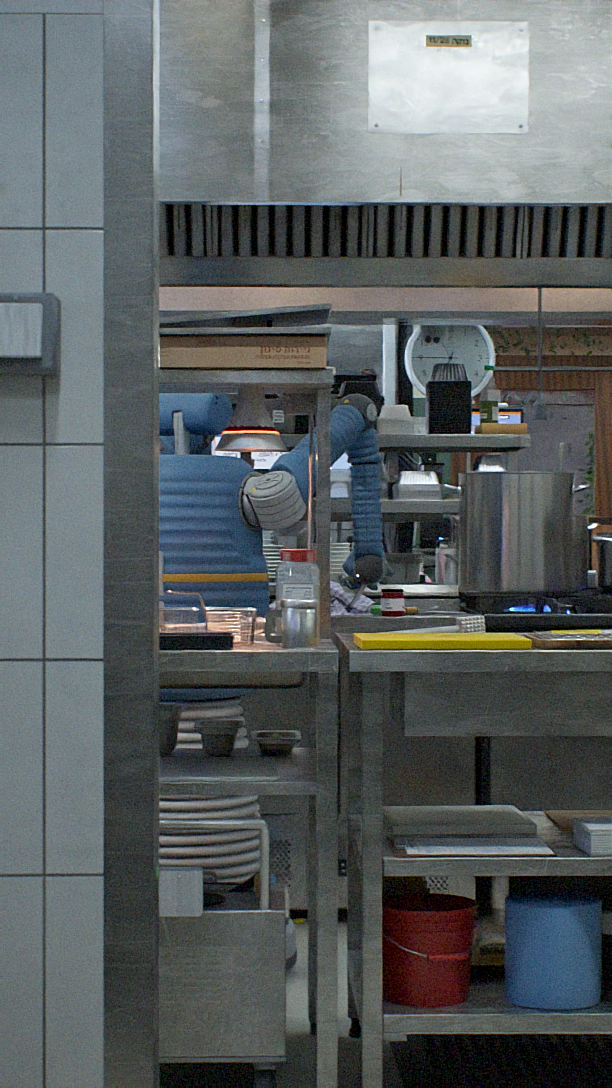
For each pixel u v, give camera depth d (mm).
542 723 3989
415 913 3845
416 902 4041
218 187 4929
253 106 4930
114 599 1842
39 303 1791
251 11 4929
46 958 1843
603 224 6390
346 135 4935
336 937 3774
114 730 1842
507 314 7561
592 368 12522
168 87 4925
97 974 1844
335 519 6610
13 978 1843
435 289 7602
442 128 4937
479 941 4202
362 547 5295
